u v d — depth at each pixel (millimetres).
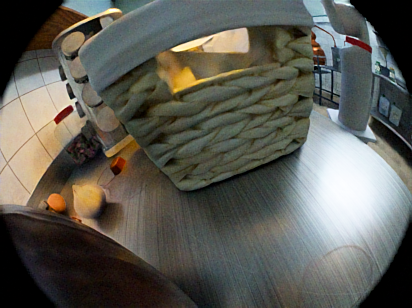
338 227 61
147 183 162
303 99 96
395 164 480
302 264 57
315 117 159
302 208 86
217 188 127
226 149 107
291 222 82
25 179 132
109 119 224
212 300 57
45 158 223
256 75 74
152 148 94
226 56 80
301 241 69
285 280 53
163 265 83
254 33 61
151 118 81
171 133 92
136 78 63
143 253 94
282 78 76
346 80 173
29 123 160
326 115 1461
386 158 605
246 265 71
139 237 107
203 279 70
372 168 71
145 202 139
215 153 109
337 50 853
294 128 111
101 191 142
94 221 136
